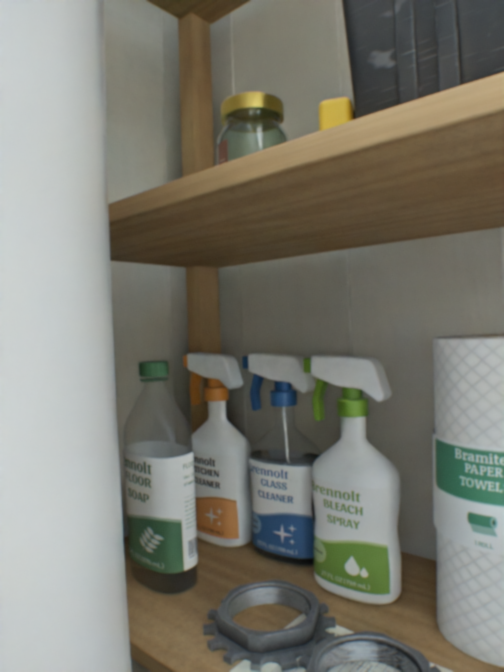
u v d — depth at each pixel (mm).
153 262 719
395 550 502
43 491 147
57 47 161
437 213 451
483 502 396
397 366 637
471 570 406
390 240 593
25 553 136
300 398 741
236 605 490
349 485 504
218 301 811
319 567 536
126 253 621
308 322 726
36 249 147
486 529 395
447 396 425
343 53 669
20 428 137
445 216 464
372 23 305
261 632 424
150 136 799
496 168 318
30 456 141
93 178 196
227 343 836
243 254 669
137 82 779
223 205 397
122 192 756
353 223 486
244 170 336
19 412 137
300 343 737
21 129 141
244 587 503
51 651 146
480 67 267
